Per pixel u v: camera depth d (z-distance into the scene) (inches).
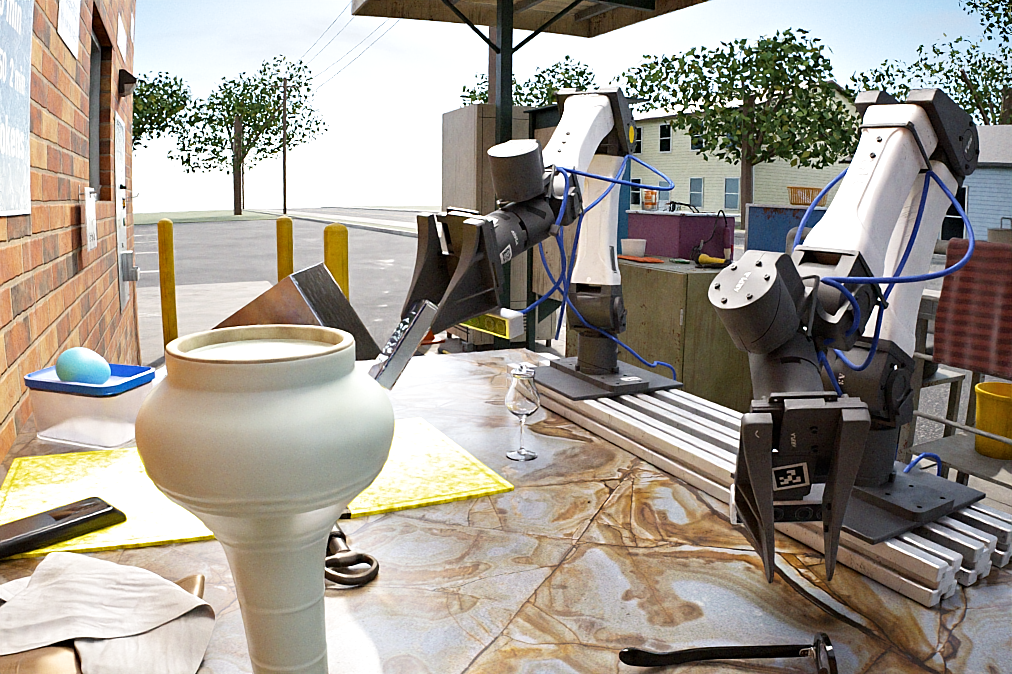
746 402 117.70
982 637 19.57
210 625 20.08
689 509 30.91
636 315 120.20
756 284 21.58
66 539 25.52
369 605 23.09
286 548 14.77
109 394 35.41
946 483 27.82
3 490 29.42
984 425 89.94
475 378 53.76
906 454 95.43
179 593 20.71
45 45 60.52
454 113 218.85
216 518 13.66
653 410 40.29
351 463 13.96
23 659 16.67
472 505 31.40
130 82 142.04
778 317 21.60
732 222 147.47
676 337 110.82
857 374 26.14
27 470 32.09
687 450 33.76
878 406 25.57
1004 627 19.92
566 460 37.03
